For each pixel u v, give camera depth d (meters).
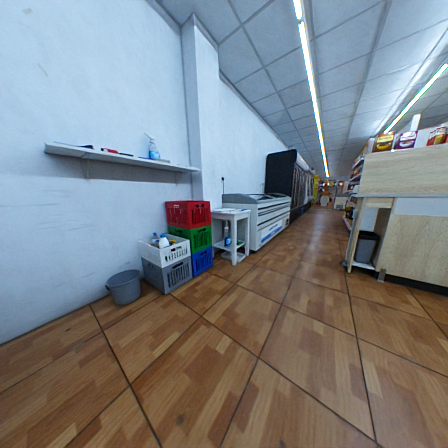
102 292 1.187
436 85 2.260
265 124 3.355
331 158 6.996
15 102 0.765
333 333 0.865
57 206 0.930
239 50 1.675
